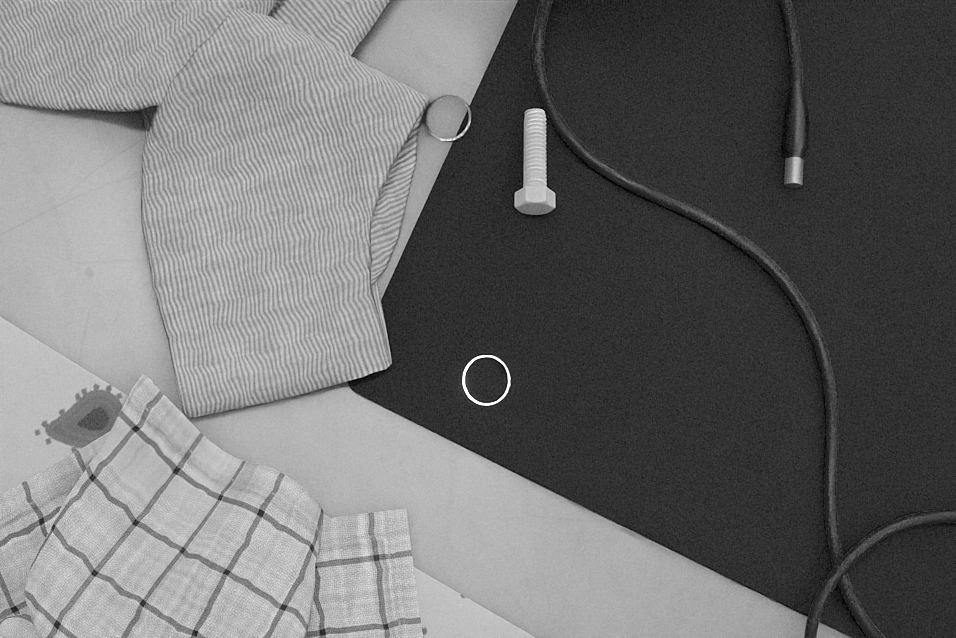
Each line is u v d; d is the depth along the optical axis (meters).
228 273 0.585
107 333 0.589
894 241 0.598
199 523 0.560
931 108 0.610
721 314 0.591
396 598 0.566
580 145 0.599
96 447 0.576
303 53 0.583
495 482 0.579
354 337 0.580
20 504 0.571
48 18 0.610
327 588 0.566
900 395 0.586
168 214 0.592
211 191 0.592
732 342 0.589
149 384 0.563
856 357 0.588
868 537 0.566
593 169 0.602
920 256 0.597
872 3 0.619
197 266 0.587
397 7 0.618
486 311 0.590
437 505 0.577
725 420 0.583
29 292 0.592
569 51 0.612
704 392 0.585
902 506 0.577
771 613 0.570
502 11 0.618
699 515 0.575
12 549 0.567
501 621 0.566
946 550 0.573
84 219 0.598
